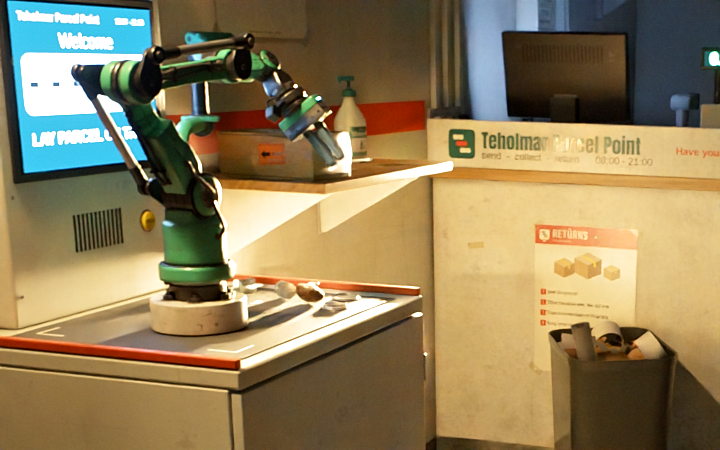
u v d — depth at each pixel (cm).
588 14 453.1
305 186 238.9
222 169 246.7
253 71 196.6
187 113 243.8
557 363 330.8
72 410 180.1
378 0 316.3
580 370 311.3
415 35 338.8
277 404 180.8
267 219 254.0
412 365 224.9
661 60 555.1
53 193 196.3
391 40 325.3
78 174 200.5
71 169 198.7
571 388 315.5
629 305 348.8
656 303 346.6
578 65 361.2
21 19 185.3
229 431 173.3
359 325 203.4
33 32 187.9
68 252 200.8
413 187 346.5
